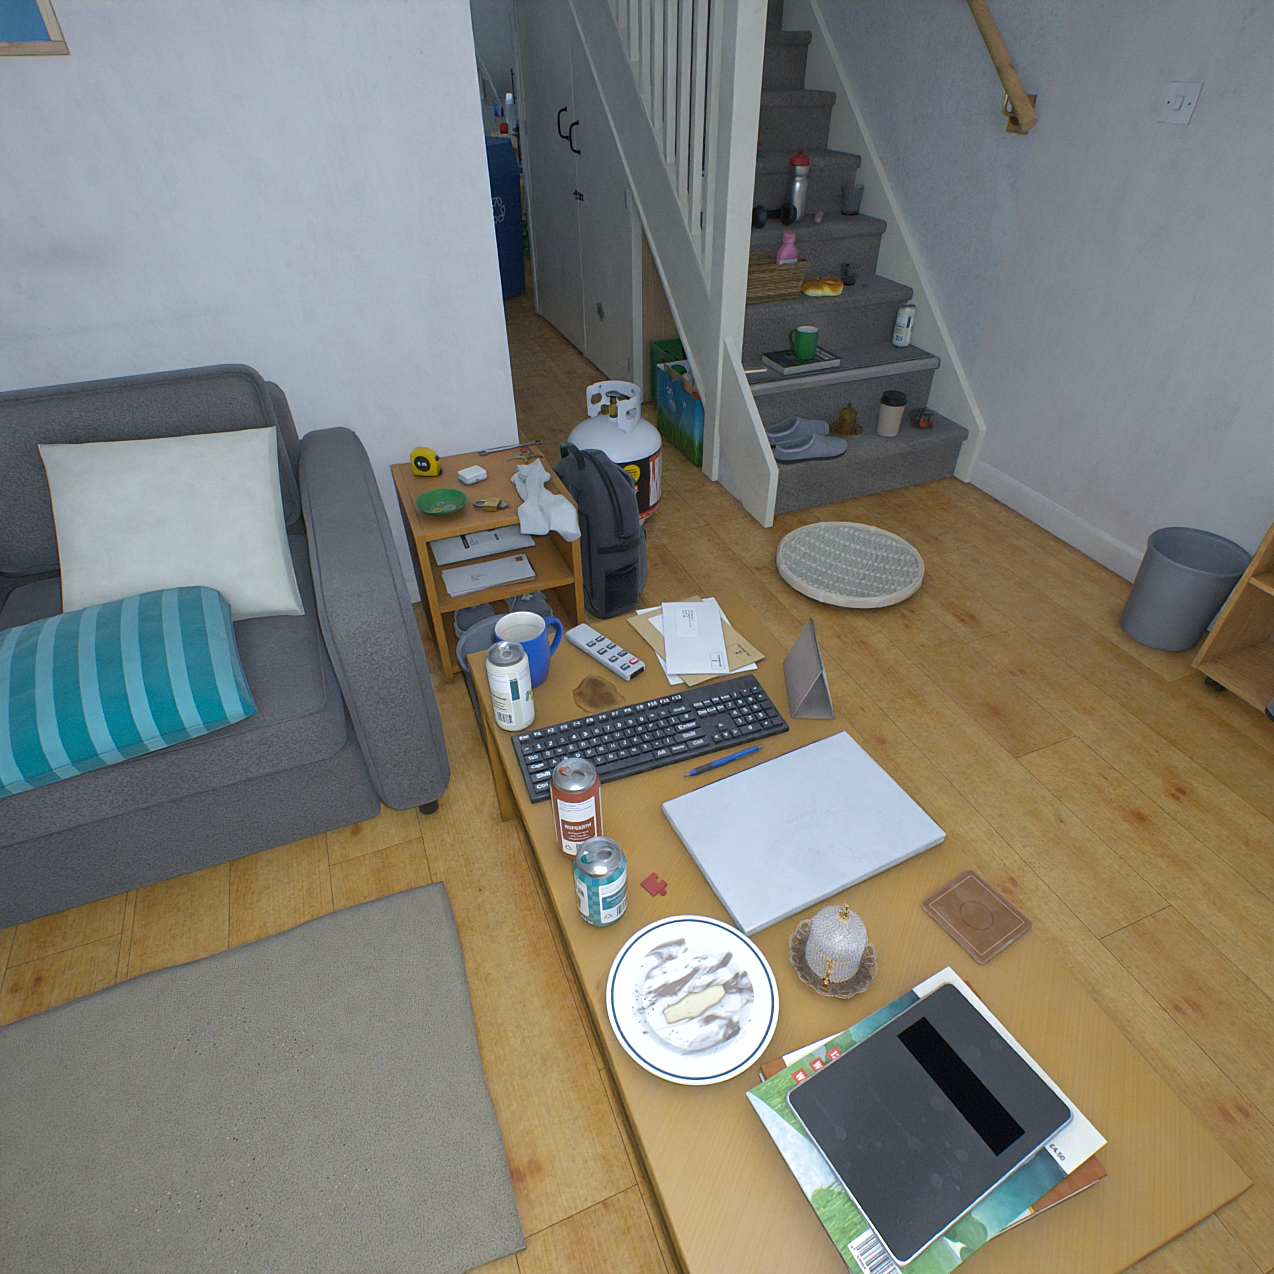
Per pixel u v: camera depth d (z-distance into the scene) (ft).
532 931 4.793
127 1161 3.806
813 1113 2.546
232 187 5.188
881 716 6.278
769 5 10.414
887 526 8.674
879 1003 2.948
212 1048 4.230
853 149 9.898
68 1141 3.876
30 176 4.775
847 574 7.908
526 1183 3.743
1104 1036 2.847
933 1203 2.344
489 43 20.509
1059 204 7.547
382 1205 3.654
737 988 2.977
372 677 4.431
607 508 6.592
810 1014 2.917
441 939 4.721
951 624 7.242
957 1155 2.445
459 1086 4.062
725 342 8.464
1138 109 6.649
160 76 4.740
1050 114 7.407
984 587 7.719
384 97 5.222
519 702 3.949
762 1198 2.457
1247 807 5.527
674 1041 2.822
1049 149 7.504
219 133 5.002
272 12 4.766
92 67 4.604
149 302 5.379
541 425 10.936
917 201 9.241
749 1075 2.747
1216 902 4.928
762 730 4.049
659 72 8.492
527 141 13.292
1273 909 4.886
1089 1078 2.733
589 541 6.784
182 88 4.809
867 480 9.130
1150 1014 4.370
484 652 4.626
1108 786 5.687
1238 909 4.888
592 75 9.945
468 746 6.035
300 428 6.249
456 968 4.575
